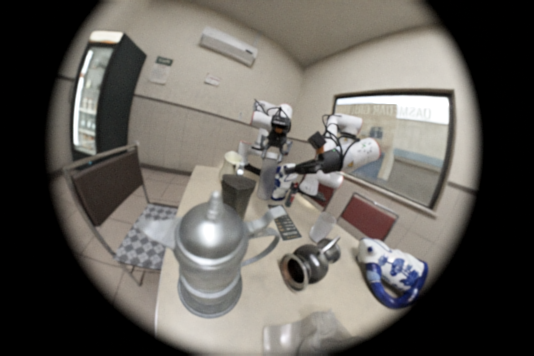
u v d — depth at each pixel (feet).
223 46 3.831
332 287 0.368
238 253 0.223
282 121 1.043
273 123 1.072
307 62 6.409
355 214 1.741
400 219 1.397
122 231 0.964
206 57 3.989
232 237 0.233
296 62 6.517
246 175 2.465
